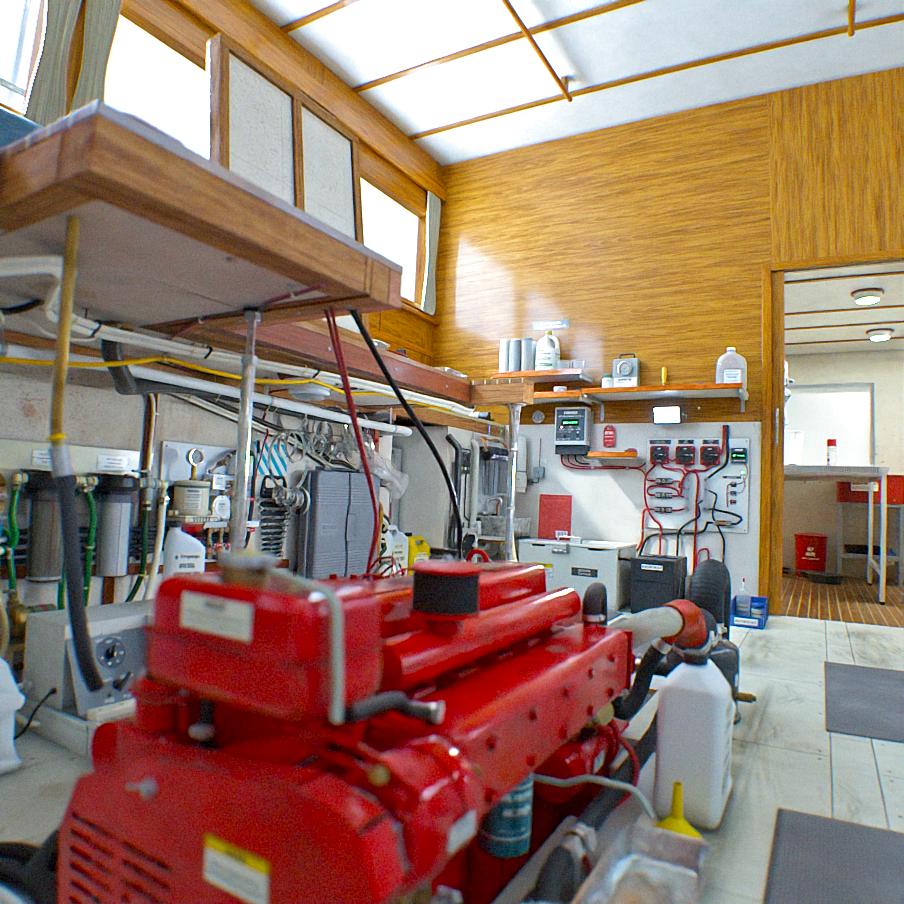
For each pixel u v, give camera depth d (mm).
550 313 4310
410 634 914
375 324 4142
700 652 1234
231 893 595
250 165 1833
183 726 763
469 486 3988
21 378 1736
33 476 1671
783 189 3638
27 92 2298
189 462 2125
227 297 1328
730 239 3768
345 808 552
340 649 587
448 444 3764
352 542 2785
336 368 2052
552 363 4109
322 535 2618
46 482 1669
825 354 5785
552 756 1275
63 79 2345
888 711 1866
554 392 4006
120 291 1304
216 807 613
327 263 1155
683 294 3883
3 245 1048
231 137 1779
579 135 4304
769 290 3629
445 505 3738
